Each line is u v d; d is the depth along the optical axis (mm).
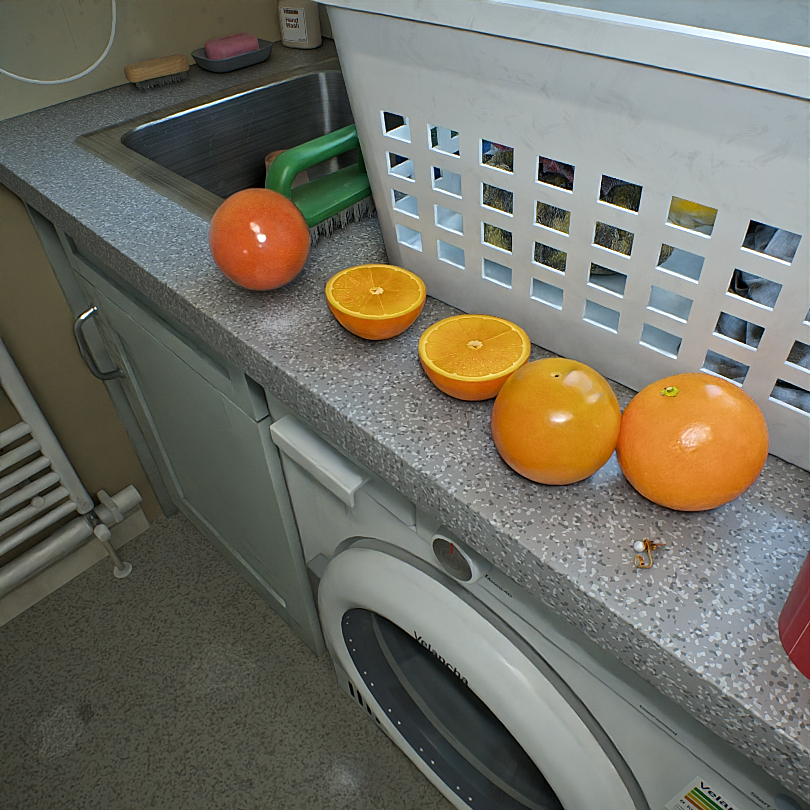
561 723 531
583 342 457
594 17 298
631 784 568
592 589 345
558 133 364
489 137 398
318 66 1020
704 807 479
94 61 954
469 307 518
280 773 1102
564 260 527
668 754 479
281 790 1082
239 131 959
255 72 1016
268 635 1288
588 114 344
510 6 321
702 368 404
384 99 436
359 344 503
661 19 578
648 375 435
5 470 1170
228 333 524
